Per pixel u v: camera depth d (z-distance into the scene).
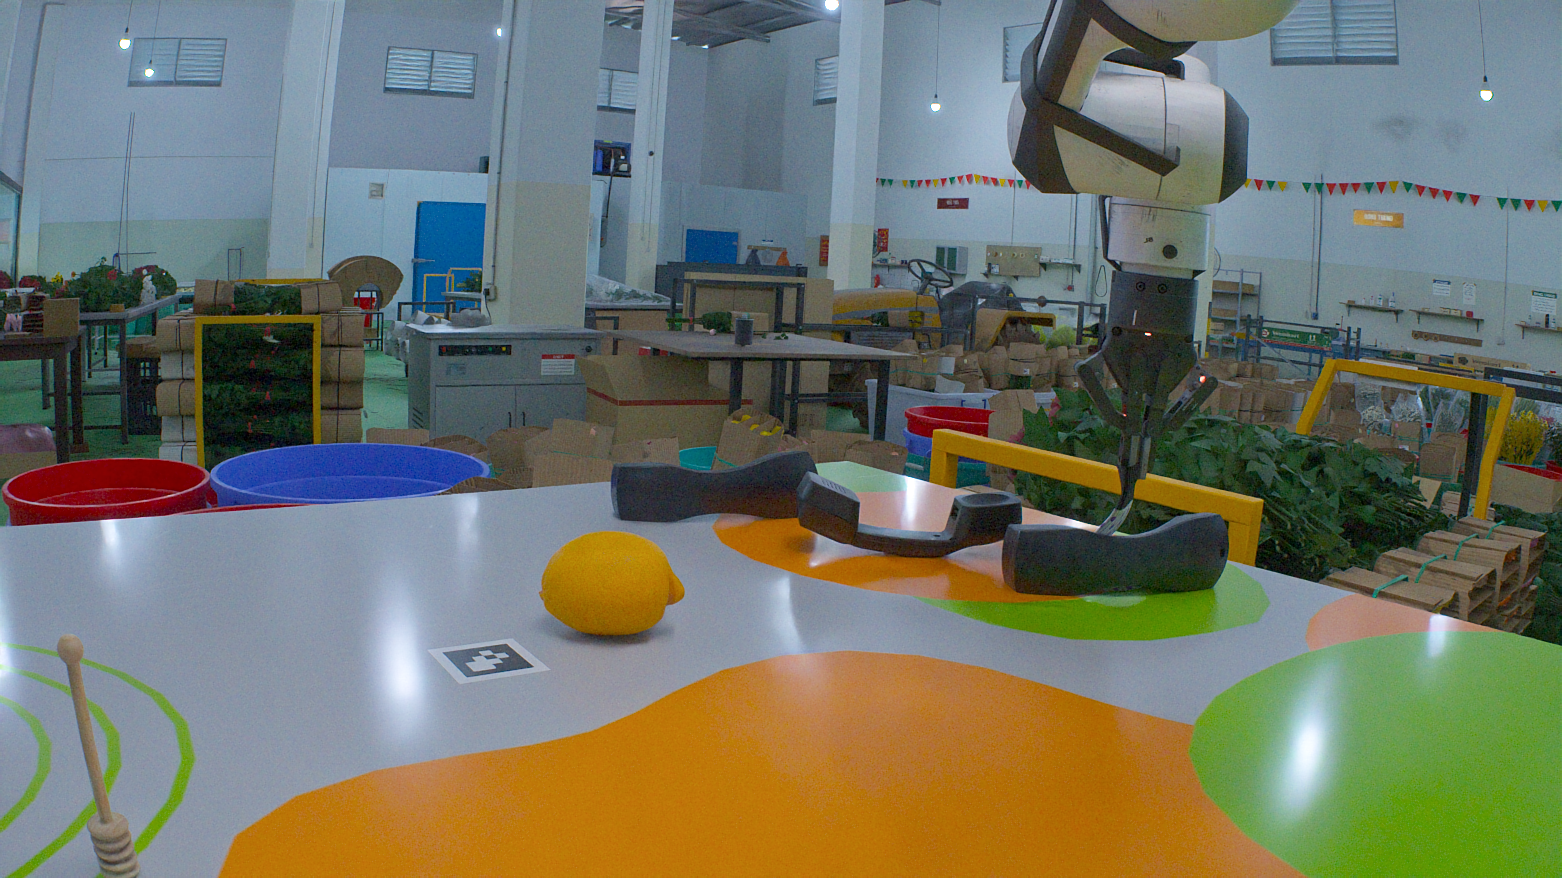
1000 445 1.411
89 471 1.979
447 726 0.533
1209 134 0.656
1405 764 0.498
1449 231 12.277
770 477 1.053
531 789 0.474
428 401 4.669
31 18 16.483
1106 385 6.548
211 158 20.071
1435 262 12.528
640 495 1.018
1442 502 2.910
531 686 0.601
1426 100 12.279
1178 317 0.783
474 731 0.531
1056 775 0.515
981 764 0.529
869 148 14.906
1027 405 4.047
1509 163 11.296
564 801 0.466
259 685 0.548
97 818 0.329
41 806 0.360
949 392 5.820
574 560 0.673
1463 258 12.133
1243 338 12.423
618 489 1.019
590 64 6.185
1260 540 1.264
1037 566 0.837
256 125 20.578
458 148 23.732
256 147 20.688
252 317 3.660
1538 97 10.705
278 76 20.646
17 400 6.612
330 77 16.405
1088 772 0.518
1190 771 0.514
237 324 3.710
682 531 0.999
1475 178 11.803
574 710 0.572
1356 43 13.166
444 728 0.530
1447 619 0.766
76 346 4.790
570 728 0.548
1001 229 19.519
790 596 0.815
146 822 0.376
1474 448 2.214
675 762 0.518
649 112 19.740
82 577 0.681
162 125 19.170
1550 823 0.399
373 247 17.576
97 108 18.082
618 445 2.789
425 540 0.900
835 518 0.926
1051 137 0.680
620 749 0.528
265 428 3.847
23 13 16.316
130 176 18.935
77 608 0.615
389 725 0.524
